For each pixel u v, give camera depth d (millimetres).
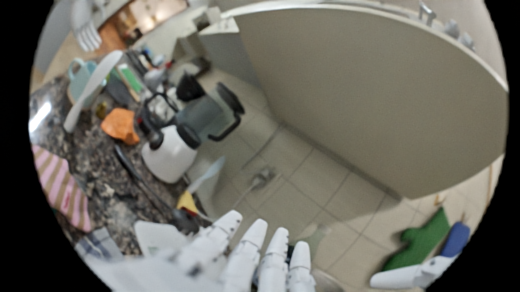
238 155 524
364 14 107
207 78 1044
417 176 160
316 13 151
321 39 178
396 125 162
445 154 90
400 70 114
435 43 59
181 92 515
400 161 188
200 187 465
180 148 349
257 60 355
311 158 440
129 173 208
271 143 522
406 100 127
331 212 307
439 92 79
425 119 111
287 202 366
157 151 312
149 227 134
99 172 116
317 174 398
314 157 439
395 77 125
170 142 336
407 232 145
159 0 3658
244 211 375
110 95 279
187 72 518
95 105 191
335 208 311
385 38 107
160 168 305
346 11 121
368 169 300
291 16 183
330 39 167
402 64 108
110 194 113
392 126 170
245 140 563
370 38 122
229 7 2150
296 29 196
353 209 290
